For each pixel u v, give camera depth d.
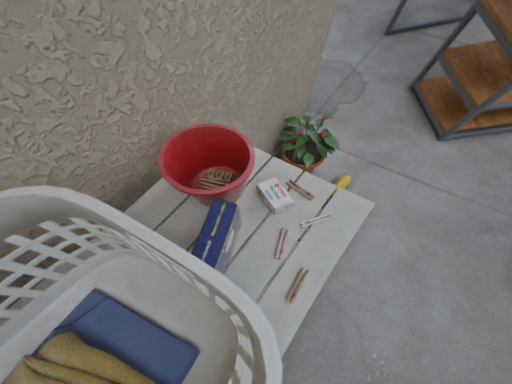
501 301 1.155
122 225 0.282
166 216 0.550
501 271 1.205
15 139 0.349
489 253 1.237
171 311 0.468
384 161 1.457
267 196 0.522
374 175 1.419
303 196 0.566
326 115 1.078
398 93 1.665
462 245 1.252
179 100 0.534
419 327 1.110
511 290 1.173
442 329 1.109
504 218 1.307
